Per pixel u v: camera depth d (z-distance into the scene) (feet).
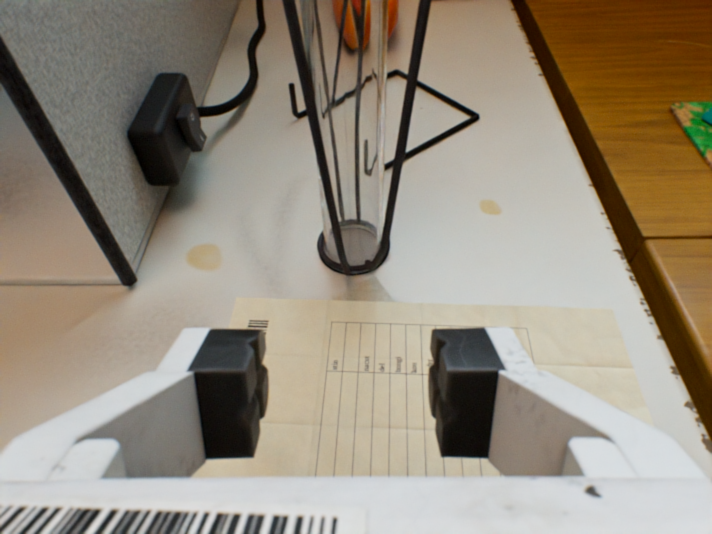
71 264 0.834
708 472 0.617
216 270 0.845
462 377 0.265
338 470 0.623
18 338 0.765
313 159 1.038
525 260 0.845
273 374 0.712
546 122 1.105
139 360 0.735
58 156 0.622
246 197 0.965
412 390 0.691
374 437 0.649
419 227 0.902
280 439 0.651
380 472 0.621
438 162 1.023
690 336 0.790
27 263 0.838
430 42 1.360
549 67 1.391
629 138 1.114
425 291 0.807
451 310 0.778
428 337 0.747
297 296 0.806
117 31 0.787
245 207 0.946
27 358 0.742
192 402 0.264
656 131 1.128
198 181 0.999
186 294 0.813
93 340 0.760
